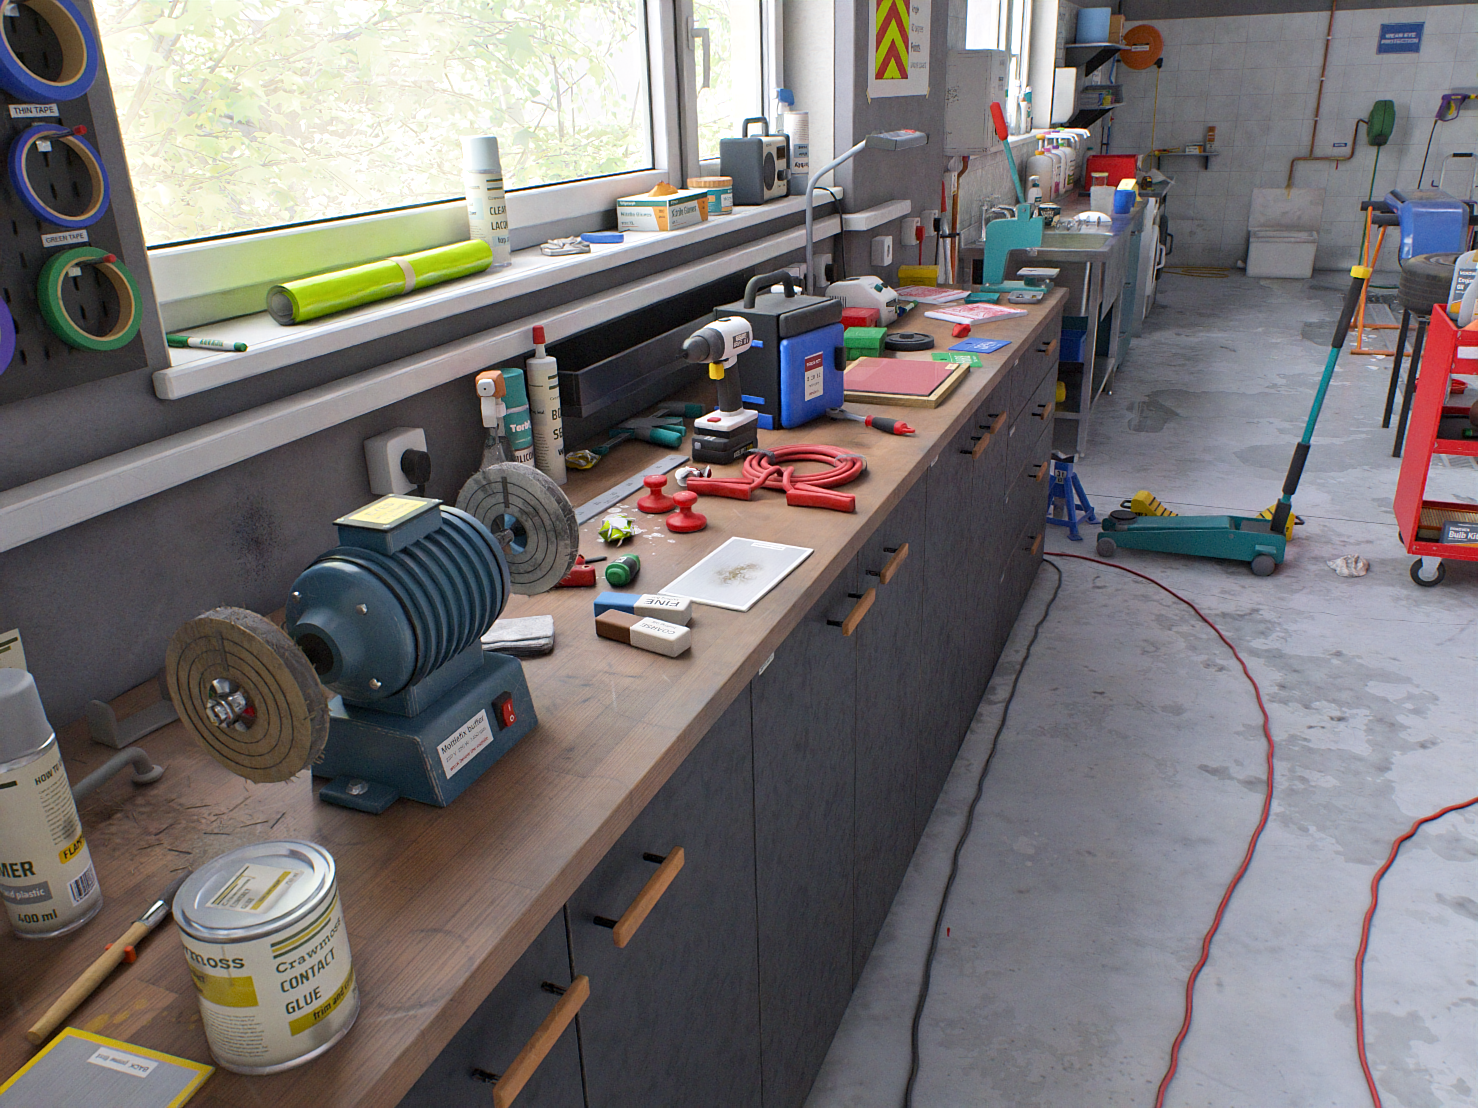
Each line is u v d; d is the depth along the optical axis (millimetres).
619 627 1358
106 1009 834
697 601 1463
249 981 744
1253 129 9439
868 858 2076
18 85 1045
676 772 1209
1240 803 2621
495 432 1697
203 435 1298
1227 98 9433
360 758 1076
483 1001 906
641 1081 1224
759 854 1498
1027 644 3393
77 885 911
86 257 1144
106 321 1195
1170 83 9557
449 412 1779
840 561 1623
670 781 1198
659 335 2407
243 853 807
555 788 1083
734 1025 1488
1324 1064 1925
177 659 927
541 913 943
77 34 1092
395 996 838
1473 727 2892
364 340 1541
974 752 2855
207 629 898
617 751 1140
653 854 1155
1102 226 5532
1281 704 3026
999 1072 1930
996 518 2939
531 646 1335
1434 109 8911
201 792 1095
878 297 3038
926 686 2372
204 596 1379
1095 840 2510
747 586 1500
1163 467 4890
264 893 772
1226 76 9380
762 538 1669
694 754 1250
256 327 1506
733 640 1363
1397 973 2114
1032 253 3522
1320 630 3419
